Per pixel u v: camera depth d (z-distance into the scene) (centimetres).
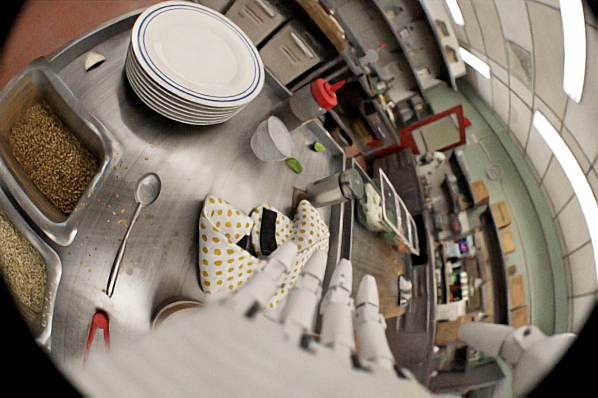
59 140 7.3
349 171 34.5
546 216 106.9
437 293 161.3
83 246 8.6
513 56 114.0
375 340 5.3
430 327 119.7
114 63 15.3
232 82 25.8
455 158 282.0
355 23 160.3
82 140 9.8
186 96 17.7
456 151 269.7
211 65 23.8
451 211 235.2
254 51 30.8
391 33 159.3
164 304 12.4
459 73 167.2
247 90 26.4
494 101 227.1
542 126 101.1
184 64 20.0
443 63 158.7
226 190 25.8
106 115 14.2
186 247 18.3
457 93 350.6
